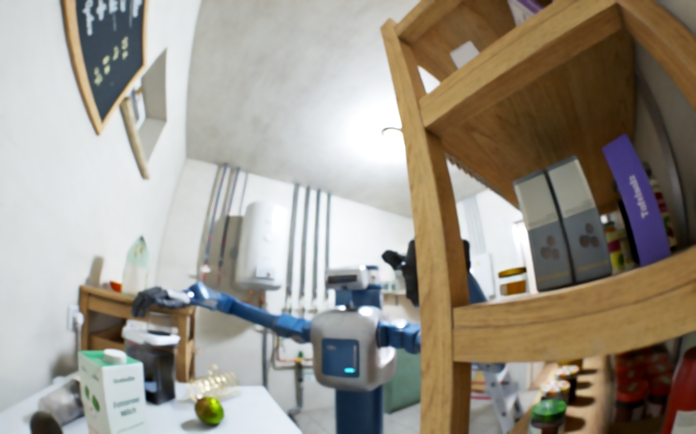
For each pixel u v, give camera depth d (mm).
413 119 333
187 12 684
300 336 1066
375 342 939
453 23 396
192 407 383
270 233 1916
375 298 1228
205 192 2102
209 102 1462
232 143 1951
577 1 105
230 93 1419
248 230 1900
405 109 354
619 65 148
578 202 221
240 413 424
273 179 2591
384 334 978
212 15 843
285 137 1938
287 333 1098
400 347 931
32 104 127
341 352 943
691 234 105
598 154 352
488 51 224
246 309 1134
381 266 3091
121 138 633
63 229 348
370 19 990
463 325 206
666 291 57
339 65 1292
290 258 2429
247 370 1793
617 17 76
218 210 2135
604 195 535
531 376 1842
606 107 230
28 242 190
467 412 194
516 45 188
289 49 1156
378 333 966
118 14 265
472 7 346
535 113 294
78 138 349
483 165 452
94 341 437
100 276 612
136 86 777
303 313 2230
